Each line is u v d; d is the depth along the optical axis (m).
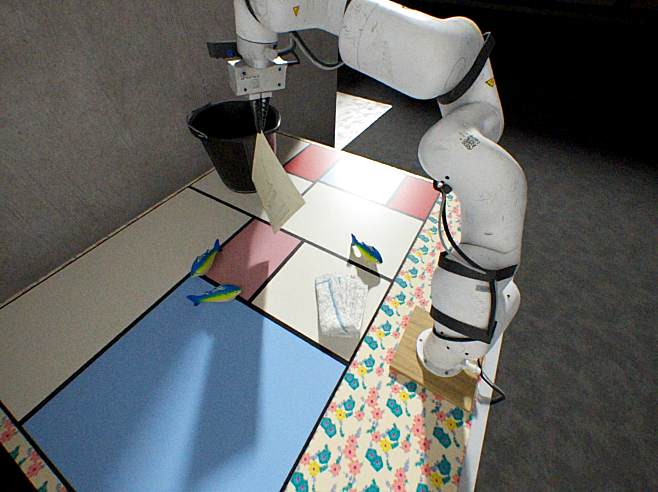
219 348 0.725
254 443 0.593
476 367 0.659
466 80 0.370
